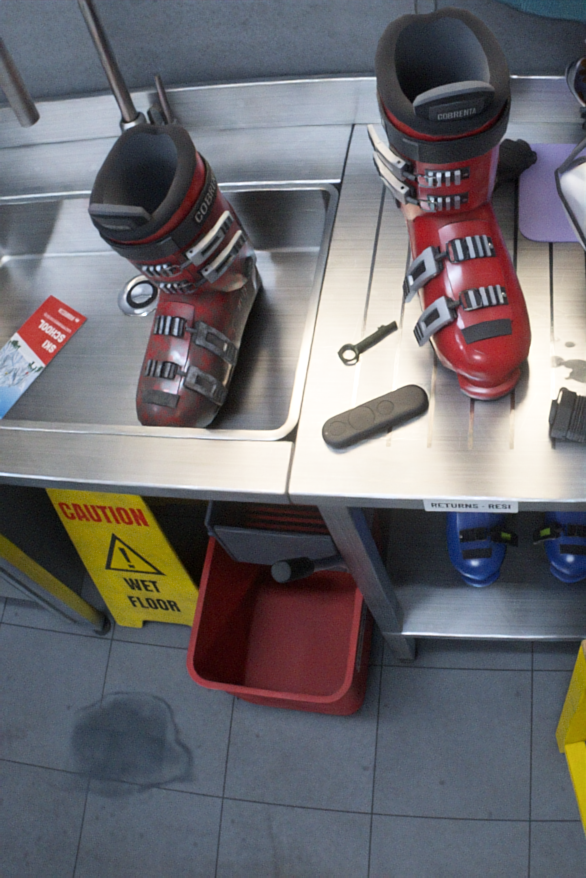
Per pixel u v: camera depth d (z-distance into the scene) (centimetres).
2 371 113.1
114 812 142.6
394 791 147.2
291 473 90.6
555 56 115.0
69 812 142.0
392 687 158.9
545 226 109.3
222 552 148.0
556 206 111.3
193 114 119.8
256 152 119.3
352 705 144.5
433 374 97.3
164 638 163.9
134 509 135.2
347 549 109.5
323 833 142.3
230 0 106.8
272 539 136.7
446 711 156.2
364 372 97.7
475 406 94.9
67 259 125.3
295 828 142.7
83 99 116.3
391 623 138.1
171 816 142.9
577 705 108.2
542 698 157.4
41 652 160.8
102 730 151.9
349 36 112.5
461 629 143.4
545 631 143.0
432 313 91.5
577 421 90.5
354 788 147.5
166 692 157.3
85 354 114.8
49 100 116.6
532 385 96.3
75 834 139.6
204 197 92.3
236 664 151.5
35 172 119.7
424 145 77.5
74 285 122.1
